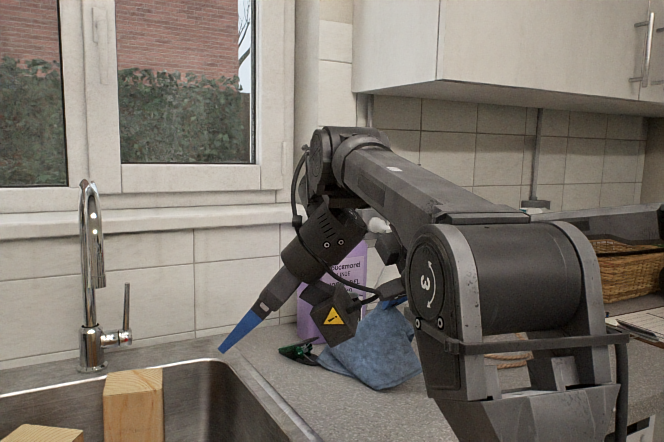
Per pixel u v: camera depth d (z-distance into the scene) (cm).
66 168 110.9
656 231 56.3
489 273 24.5
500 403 22.9
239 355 102.5
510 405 23.0
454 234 25.3
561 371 26.2
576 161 171.2
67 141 108.0
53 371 93.9
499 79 104.0
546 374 26.6
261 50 123.5
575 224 61.8
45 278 98.1
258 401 85.4
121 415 79.2
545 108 157.7
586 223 60.9
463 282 24.0
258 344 109.4
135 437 80.4
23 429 68.9
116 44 111.0
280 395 86.7
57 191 108.1
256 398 86.3
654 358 106.8
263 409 83.5
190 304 112.8
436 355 25.7
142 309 107.9
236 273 117.1
